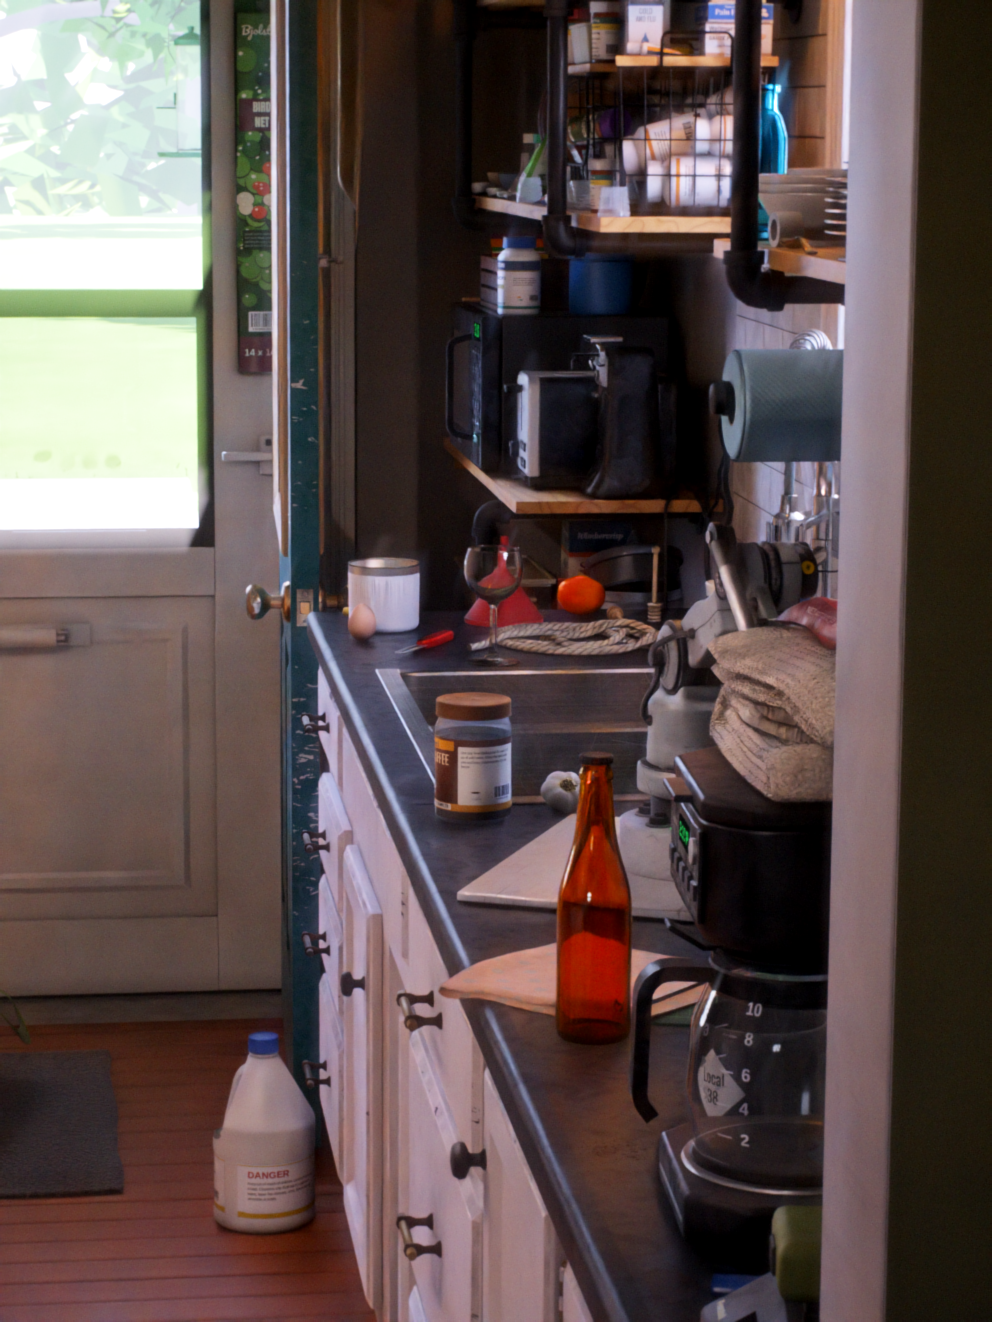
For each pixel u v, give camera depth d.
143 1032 5.656
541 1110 2.264
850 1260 1.580
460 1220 2.779
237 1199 4.618
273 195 5.381
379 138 5.529
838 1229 1.605
